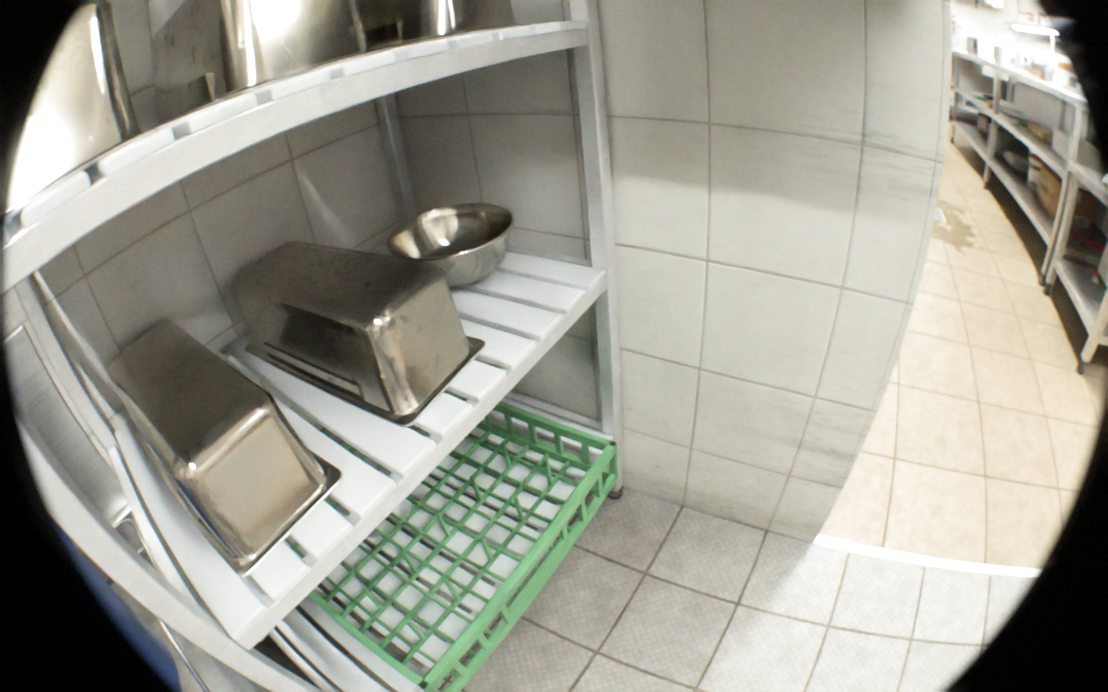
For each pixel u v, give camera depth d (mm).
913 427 1056
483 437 944
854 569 774
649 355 850
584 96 630
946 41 379
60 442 394
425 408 524
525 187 813
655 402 897
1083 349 967
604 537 967
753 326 713
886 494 910
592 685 674
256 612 301
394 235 760
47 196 149
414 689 513
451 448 513
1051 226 1479
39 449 148
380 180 897
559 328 666
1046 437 852
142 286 526
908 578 708
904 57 422
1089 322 950
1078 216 1410
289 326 552
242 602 306
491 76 737
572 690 669
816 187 566
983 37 3814
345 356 512
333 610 537
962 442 961
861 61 456
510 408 888
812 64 492
